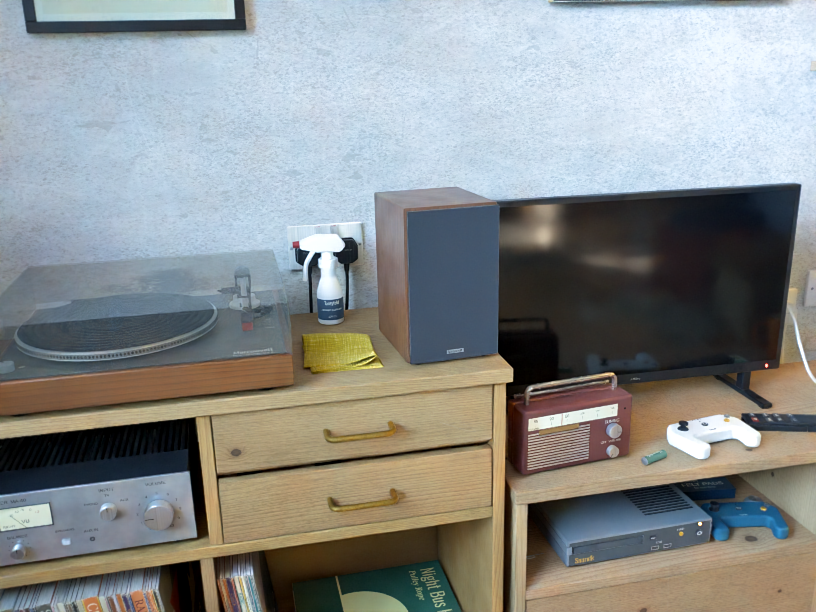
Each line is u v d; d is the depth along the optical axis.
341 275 1.566
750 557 1.450
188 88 1.407
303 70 1.440
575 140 1.591
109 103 1.386
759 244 1.539
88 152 1.401
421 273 1.189
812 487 1.492
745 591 1.471
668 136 1.632
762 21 1.605
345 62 1.452
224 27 1.371
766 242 1.541
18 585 1.158
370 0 1.431
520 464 1.336
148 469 1.195
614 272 1.497
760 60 1.628
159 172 1.437
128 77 1.381
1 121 1.357
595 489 1.320
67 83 1.363
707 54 1.600
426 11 1.458
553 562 1.437
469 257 1.204
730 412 1.560
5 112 1.355
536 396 1.362
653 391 1.668
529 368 1.521
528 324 1.494
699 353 1.584
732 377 1.730
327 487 1.222
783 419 1.481
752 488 1.665
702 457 1.366
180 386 1.109
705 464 1.363
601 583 1.392
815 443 1.426
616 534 1.418
